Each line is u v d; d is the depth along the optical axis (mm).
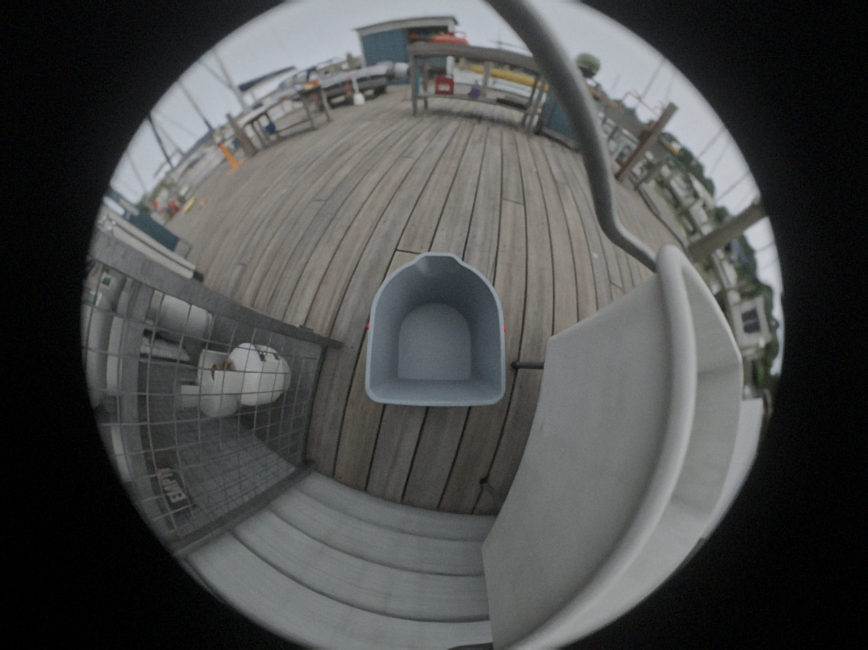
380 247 745
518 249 747
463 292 532
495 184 876
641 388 93
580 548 52
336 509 357
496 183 880
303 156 1097
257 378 355
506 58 444
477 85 860
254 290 703
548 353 320
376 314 404
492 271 715
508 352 632
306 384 520
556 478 159
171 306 291
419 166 921
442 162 934
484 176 897
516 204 831
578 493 109
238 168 1388
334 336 645
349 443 542
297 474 388
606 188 86
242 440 414
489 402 345
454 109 1395
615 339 147
